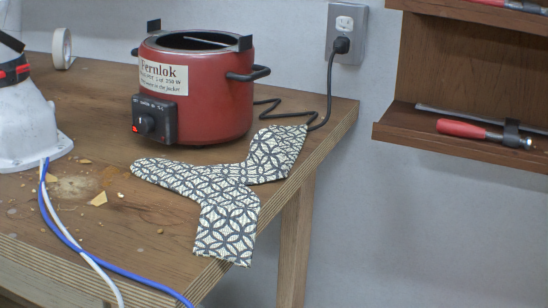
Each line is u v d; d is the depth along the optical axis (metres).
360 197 1.226
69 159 0.832
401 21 1.058
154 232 0.665
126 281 0.575
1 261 0.762
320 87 1.174
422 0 0.835
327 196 1.257
